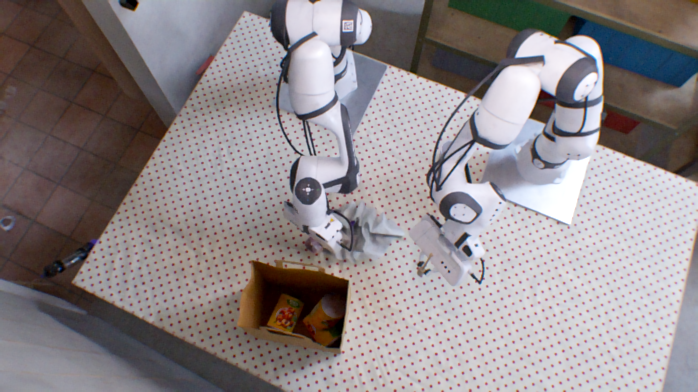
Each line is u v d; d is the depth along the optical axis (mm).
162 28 2110
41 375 1017
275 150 1768
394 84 1860
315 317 1444
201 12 2343
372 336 1546
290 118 1812
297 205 1294
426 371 1509
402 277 1609
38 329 1425
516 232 1660
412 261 1627
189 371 2297
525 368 1510
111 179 2663
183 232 1665
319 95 1196
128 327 2395
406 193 1710
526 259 1628
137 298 1589
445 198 1277
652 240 1648
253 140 1782
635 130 2598
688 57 2006
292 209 1479
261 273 1463
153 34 2068
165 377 1797
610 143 2572
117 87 2862
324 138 1783
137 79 2300
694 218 1674
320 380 1502
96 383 1195
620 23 1784
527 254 1634
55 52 2950
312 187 1283
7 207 2610
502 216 1679
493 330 1550
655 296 1583
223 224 1674
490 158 1742
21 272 2489
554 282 1601
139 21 1952
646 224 1667
